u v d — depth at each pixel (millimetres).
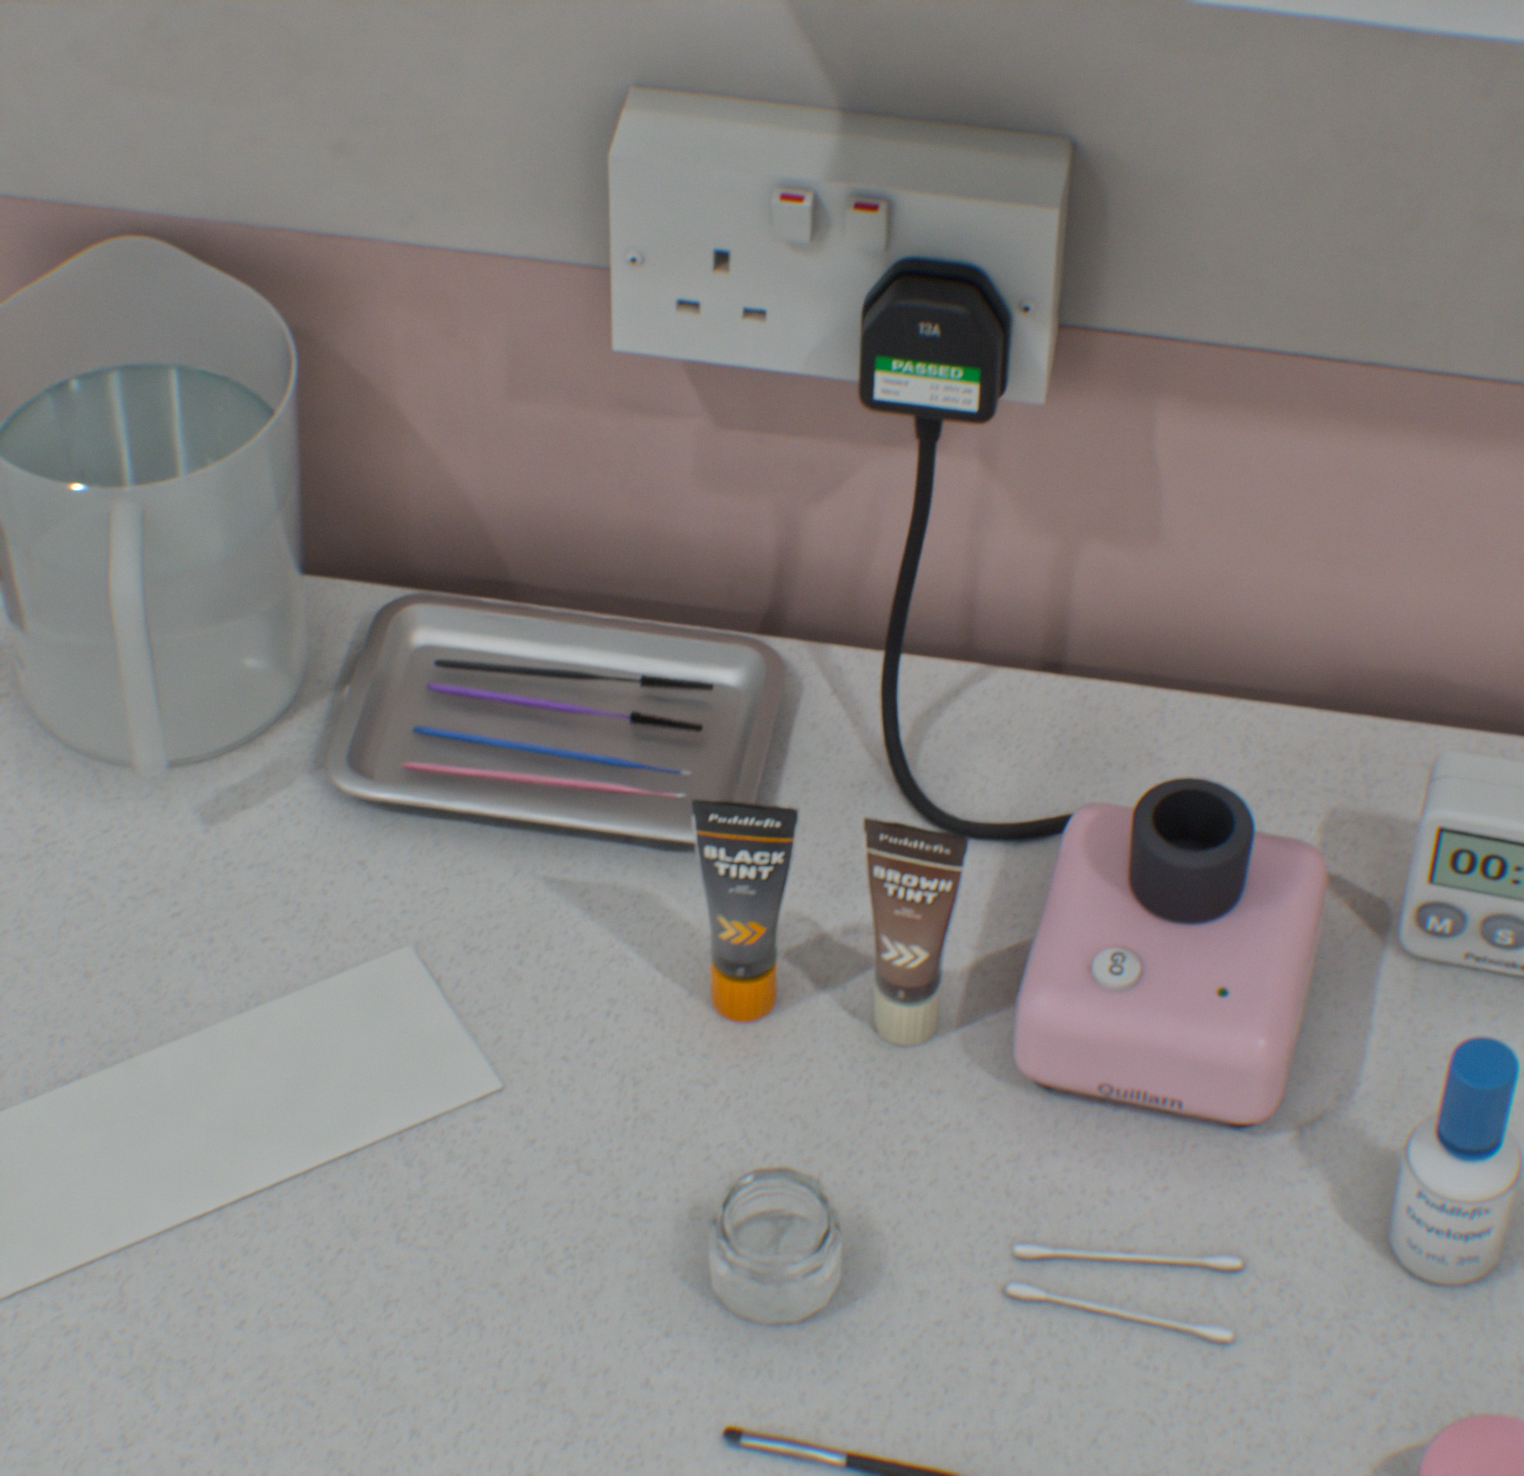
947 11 1392
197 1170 1424
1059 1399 1367
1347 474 1508
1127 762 1549
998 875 1513
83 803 1533
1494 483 1498
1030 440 1523
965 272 1416
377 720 1555
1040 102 1413
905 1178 1425
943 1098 1447
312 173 1492
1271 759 1550
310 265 1523
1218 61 1387
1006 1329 1384
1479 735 1558
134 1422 1359
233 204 1509
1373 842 1524
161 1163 1426
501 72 1444
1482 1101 1334
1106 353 1487
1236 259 1447
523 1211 1415
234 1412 1362
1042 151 1416
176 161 1499
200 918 1498
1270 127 1403
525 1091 1448
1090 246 1454
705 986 1479
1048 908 1443
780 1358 1377
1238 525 1535
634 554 1601
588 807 1531
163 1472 1347
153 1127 1436
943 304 1408
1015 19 1390
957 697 1569
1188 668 1593
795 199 1405
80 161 1507
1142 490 1531
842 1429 1359
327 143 1481
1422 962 1487
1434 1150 1364
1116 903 1439
